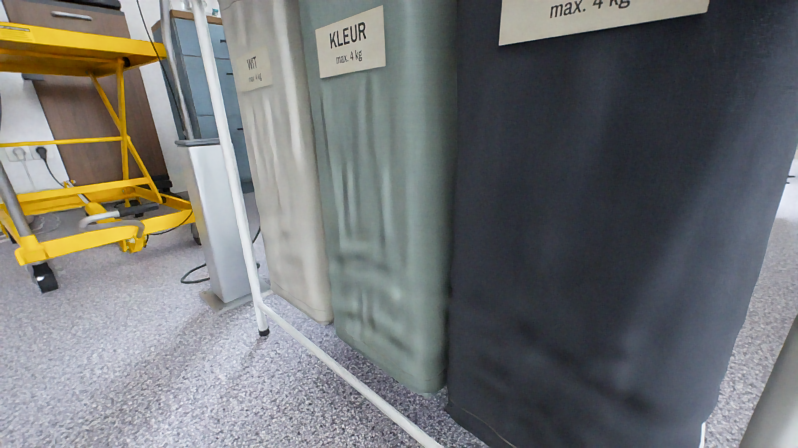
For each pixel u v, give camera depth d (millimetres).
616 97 178
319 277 485
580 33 180
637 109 175
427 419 468
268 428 462
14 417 495
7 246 1196
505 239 247
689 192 165
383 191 325
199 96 1633
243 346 630
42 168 1593
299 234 475
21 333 694
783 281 799
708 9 147
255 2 394
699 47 151
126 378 562
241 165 1846
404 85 272
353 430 455
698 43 151
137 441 451
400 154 296
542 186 218
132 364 593
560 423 252
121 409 501
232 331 676
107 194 1427
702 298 177
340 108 339
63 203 1322
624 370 211
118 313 753
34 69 1230
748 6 138
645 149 175
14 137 1511
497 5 207
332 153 366
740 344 596
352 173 355
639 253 186
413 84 268
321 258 474
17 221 735
